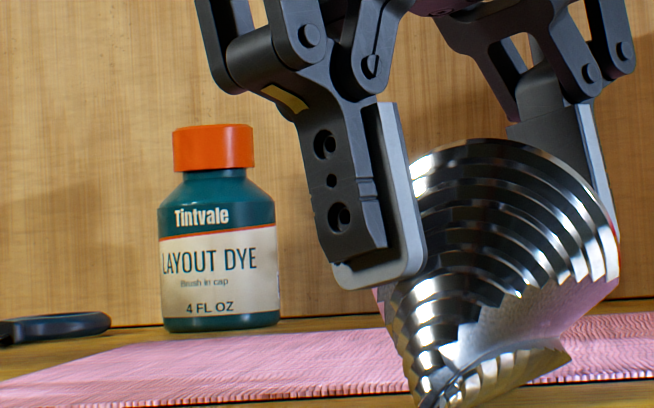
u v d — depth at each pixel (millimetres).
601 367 466
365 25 406
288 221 923
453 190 419
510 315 396
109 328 952
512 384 399
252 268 842
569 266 413
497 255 401
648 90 899
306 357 580
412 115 918
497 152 428
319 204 402
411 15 924
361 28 405
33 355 732
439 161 431
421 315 390
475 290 393
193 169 853
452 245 405
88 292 938
